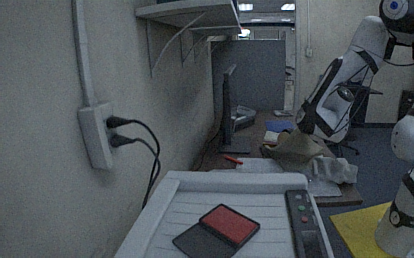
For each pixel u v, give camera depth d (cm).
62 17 29.2
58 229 29.1
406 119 38.8
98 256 38.5
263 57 170.1
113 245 44.5
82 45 33.9
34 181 25.5
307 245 34.4
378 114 309.5
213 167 98.7
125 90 52.3
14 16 20.0
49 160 28.8
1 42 18.8
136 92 58.1
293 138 94.2
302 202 45.8
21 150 23.5
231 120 89.9
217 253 35.9
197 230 41.6
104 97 43.8
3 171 20.3
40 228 25.4
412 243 40.3
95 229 39.0
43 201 26.8
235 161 100.3
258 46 167.4
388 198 159.2
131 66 54.6
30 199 24.4
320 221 40.5
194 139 124.2
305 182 49.8
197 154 131.6
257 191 52.4
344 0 257.1
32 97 25.3
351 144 269.4
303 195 48.1
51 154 29.3
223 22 85.1
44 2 24.6
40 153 27.0
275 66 171.2
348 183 78.1
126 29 50.5
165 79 79.4
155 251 36.9
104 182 43.6
